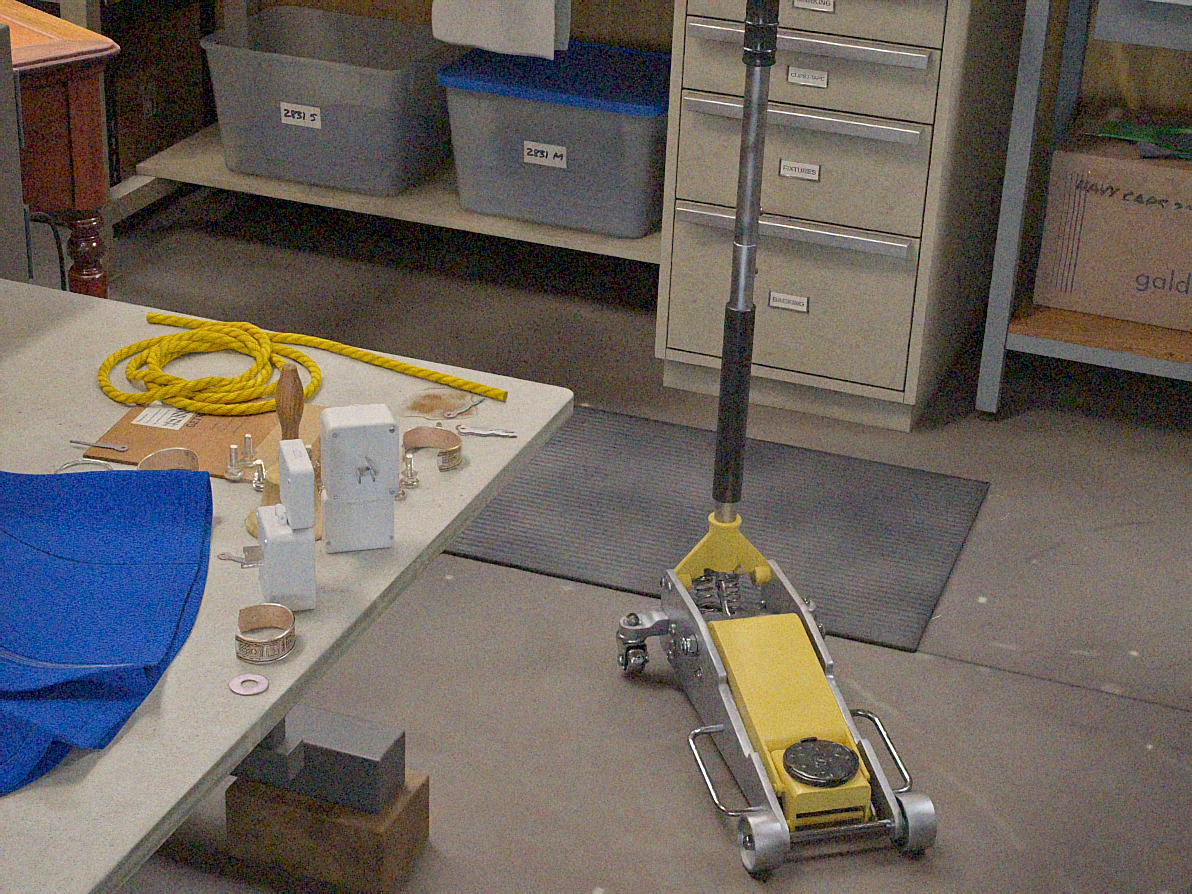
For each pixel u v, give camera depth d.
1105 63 4.331
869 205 3.849
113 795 1.624
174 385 2.220
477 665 3.239
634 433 3.961
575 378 4.192
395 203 4.506
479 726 3.092
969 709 3.187
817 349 3.994
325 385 2.299
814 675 3.013
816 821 2.860
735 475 3.135
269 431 2.184
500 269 4.692
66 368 2.311
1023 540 3.670
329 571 1.942
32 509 1.972
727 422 3.099
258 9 4.956
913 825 2.825
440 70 4.361
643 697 3.179
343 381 2.311
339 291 4.540
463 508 2.063
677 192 3.970
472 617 3.365
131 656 1.776
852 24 3.731
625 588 3.453
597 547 3.565
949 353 4.284
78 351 2.352
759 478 3.817
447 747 3.041
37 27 3.453
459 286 4.594
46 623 1.817
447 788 2.953
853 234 3.857
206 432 2.176
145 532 1.973
